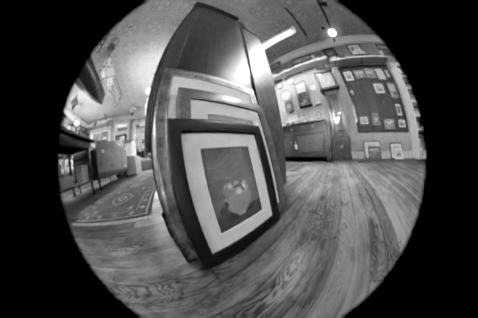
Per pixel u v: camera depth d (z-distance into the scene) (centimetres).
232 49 46.3
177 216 21.6
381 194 20.0
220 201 25.9
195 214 20.3
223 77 43.5
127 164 196.9
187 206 19.5
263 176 38.0
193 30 25.8
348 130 137.3
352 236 14.7
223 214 25.4
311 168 122.9
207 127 26.8
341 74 106.7
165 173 22.2
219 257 19.9
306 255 17.5
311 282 8.8
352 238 14.0
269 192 37.4
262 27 100.1
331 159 171.2
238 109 41.0
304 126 182.7
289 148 217.8
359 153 122.7
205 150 26.4
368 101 79.3
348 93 113.5
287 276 13.0
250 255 22.3
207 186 24.6
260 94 63.5
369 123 91.4
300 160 217.7
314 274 10.6
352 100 110.9
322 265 12.0
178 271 14.1
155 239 24.0
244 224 28.4
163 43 89.0
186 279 12.3
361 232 13.3
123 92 156.9
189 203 20.1
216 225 23.2
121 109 230.0
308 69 165.8
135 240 18.8
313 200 46.5
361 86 79.9
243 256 22.2
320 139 162.1
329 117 166.1
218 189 26.3
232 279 14.4
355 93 99.1
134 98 225.8
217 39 37.9
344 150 136.9
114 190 67.1
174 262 16.9
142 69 129.2
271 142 48.8
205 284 12.1
